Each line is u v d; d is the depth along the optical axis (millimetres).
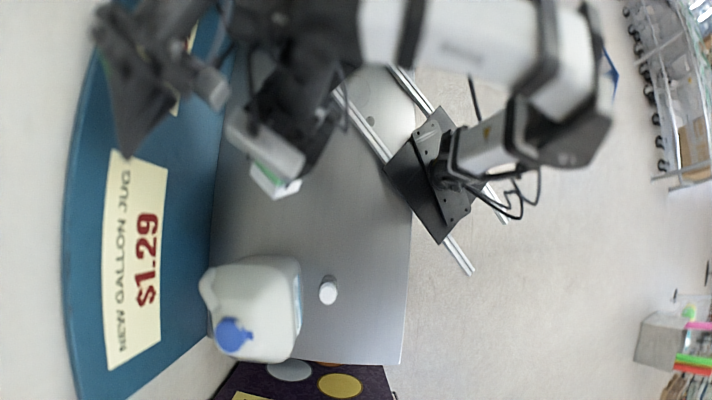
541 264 1425
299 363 860
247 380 687
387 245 579
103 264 236
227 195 590
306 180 601
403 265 571
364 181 604
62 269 174
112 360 218
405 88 638
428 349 1334
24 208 139
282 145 282
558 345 1308
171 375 408
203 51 486
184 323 432
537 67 149
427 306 1383
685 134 1455
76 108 223
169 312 384
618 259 1416
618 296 1352
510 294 1392
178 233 434
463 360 1317
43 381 106
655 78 1585
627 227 1466
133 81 172
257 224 580
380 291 560
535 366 1286
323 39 199
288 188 408
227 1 207
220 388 649
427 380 1295
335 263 570
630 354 1215
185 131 450
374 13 173
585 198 1511
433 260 1433
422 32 170
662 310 1266
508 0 160
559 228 1470
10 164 121
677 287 1296
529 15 153
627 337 1261
